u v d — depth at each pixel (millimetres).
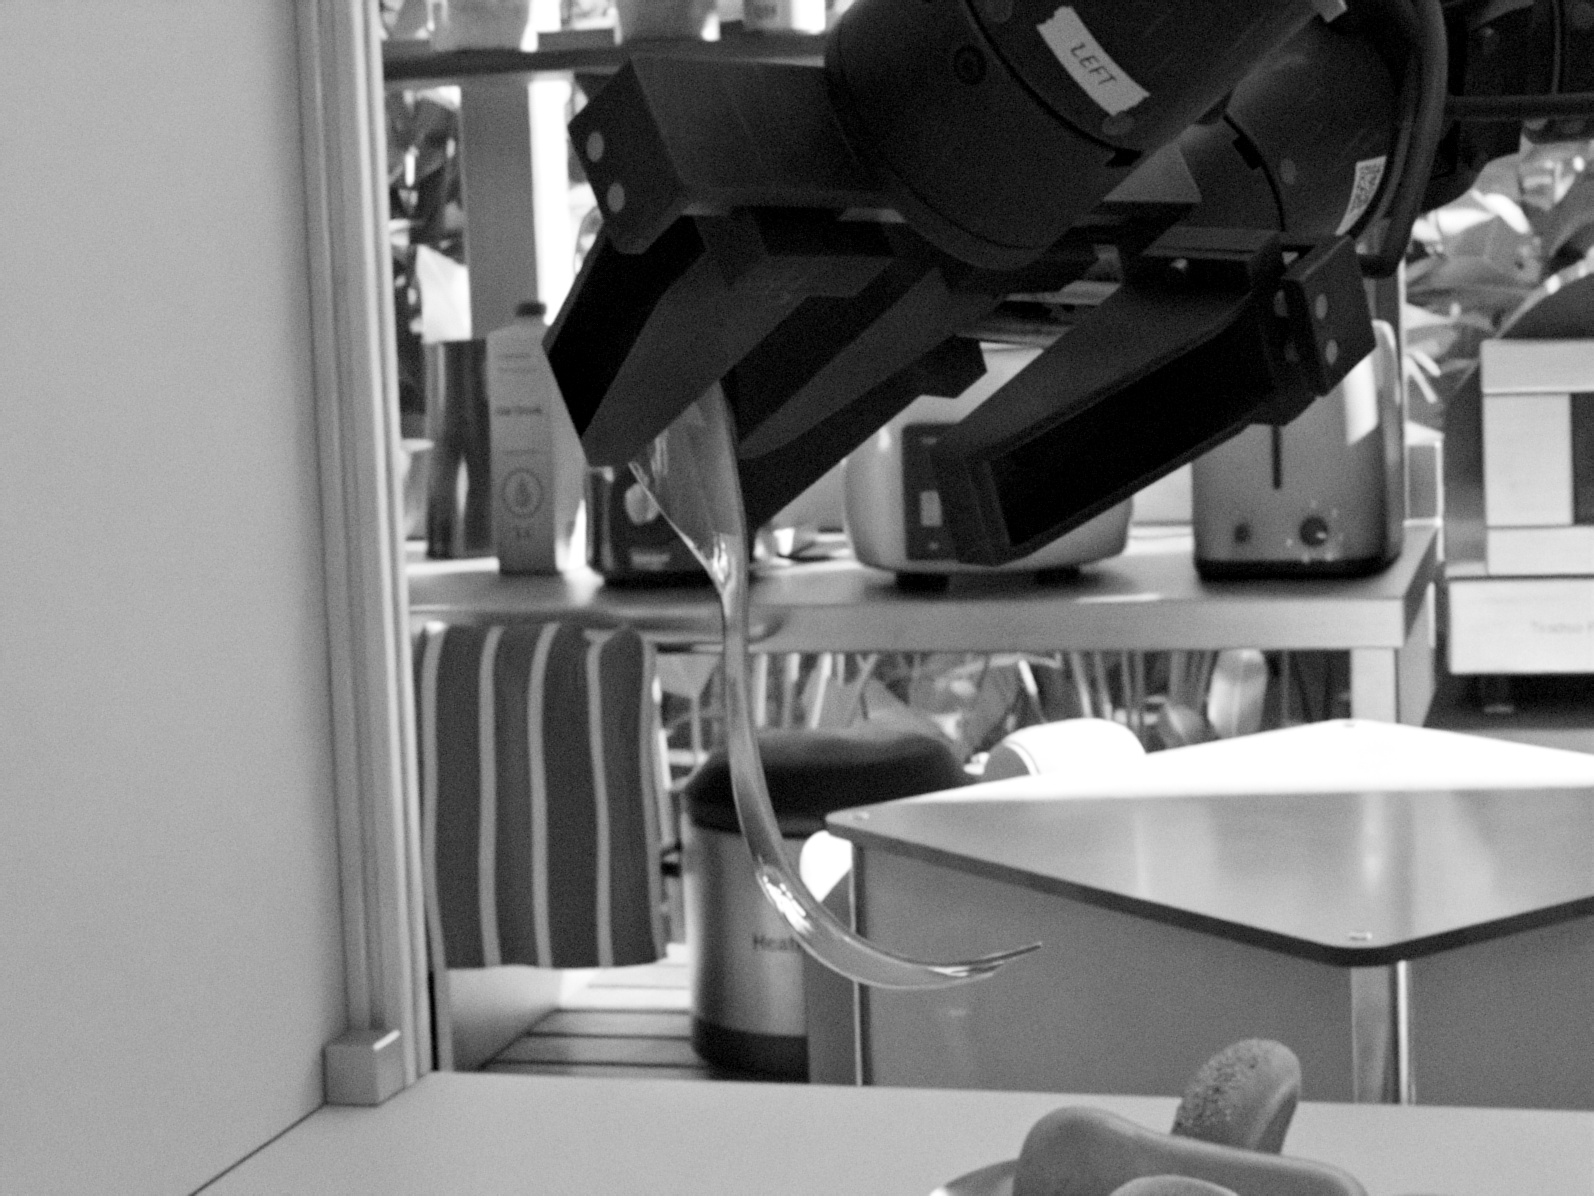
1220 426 638
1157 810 1738
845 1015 1879
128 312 1249
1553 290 2437
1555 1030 1496
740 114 538
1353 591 2448
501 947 2553
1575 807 1695
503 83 3082
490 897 2551
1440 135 747
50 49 1193
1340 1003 1436
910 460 2524
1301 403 654
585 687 2522
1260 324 640
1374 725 1984
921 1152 1302
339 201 1412
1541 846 1599
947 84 539
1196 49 522
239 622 1340
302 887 1396
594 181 532
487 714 2539
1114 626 2466
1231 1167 1098
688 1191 1264
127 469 1246
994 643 2491
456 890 2556
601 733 2521
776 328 628
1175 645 2455
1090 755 1895
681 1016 2873
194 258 1305
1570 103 718
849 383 633
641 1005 2920
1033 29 526
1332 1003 1440
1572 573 2429
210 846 1310
